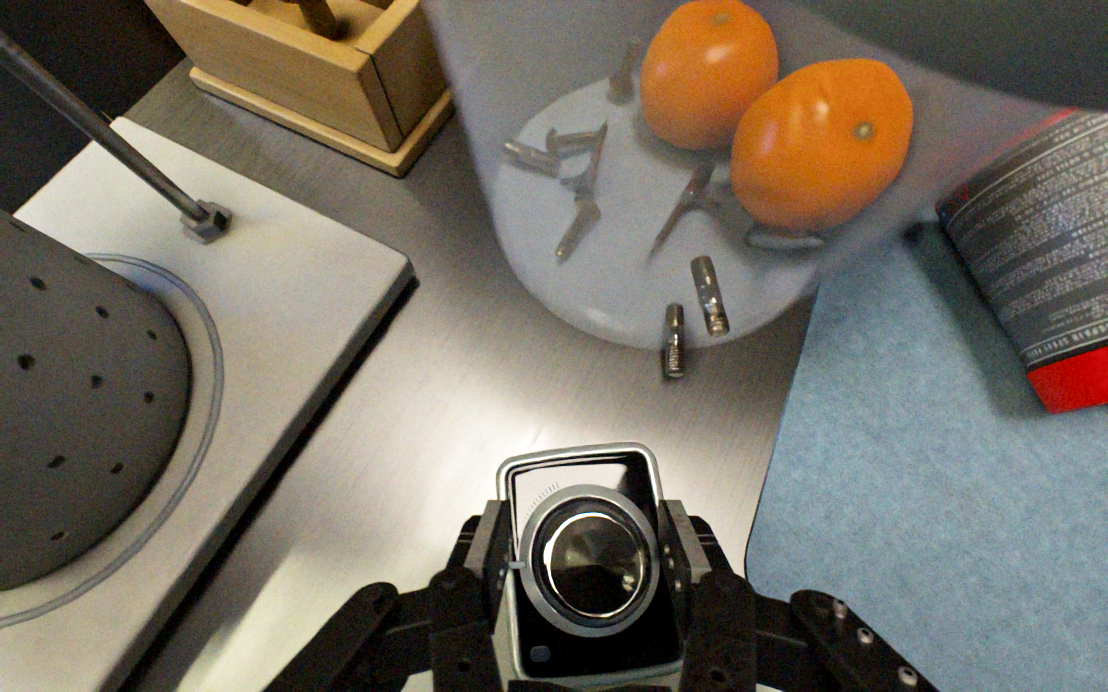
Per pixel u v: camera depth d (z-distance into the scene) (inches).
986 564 6.32
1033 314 6.17
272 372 6.89
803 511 6.65
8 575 5.45
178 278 7.46
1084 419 6.92
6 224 5.04
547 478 6.34
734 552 6.59
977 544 6.41
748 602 3.95
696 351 7.63
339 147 9.16
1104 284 5.45
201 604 6.65
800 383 7.28
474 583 4.38
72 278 5.45
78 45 33.52
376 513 6.98
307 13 8.61
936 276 7.80
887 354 7.38
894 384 7.21
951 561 6.35
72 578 6.03
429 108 9.15
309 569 6.75
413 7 7.57
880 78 5.71
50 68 32.57
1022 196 6.08
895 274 7.84
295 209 7.88
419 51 8.12
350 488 7.12
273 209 7.89
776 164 6.19
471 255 8.43
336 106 8.26
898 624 6.13
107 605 5.90
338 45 7.30
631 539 5.21
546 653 5.64
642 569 5.10
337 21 9.31
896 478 6.75
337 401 7.60
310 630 6.48
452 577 4.40
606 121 8.62
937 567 6.34
